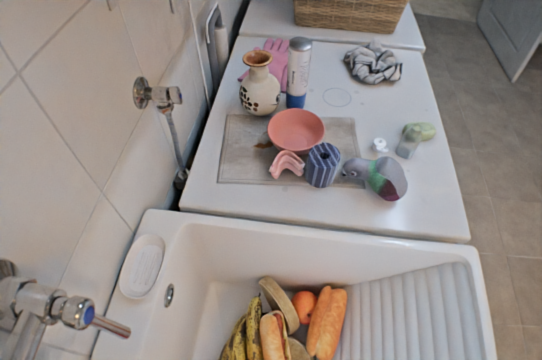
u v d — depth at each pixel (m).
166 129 0.624
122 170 0.477
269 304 0.692
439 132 0.694
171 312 0.528
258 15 1.004
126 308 0.452
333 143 0.674
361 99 0.758
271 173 0.606
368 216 0.572
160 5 0.530
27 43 0.270
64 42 0.319
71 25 0.325
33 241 0.308
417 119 0.718
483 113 1.958
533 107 2.004
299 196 0.599
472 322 0.445
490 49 2.416
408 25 0.971
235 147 0.670
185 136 0.736
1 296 0.242
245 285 0.763
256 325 0.624
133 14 0.449
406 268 0.564
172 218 0.540
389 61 0.791
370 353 0.563
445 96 2.052
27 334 0.228
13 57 0.257
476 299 0.454
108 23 0.393
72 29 0.328
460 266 0.500
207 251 0.631
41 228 0.318
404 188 0.562
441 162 0.643
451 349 0.450
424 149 0.664
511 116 1.946
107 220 0.448
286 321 0.642
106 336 0.428
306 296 0.677
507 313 1.238
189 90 0.728
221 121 0.719
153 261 0.488
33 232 0.307
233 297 0.753
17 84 0.267
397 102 0.752
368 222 0.565
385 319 0.568
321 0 0.874
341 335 0.634
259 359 0.612
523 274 1.335
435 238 0.555
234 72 0.825
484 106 1.999
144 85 0.497
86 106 0.374
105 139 0.423
